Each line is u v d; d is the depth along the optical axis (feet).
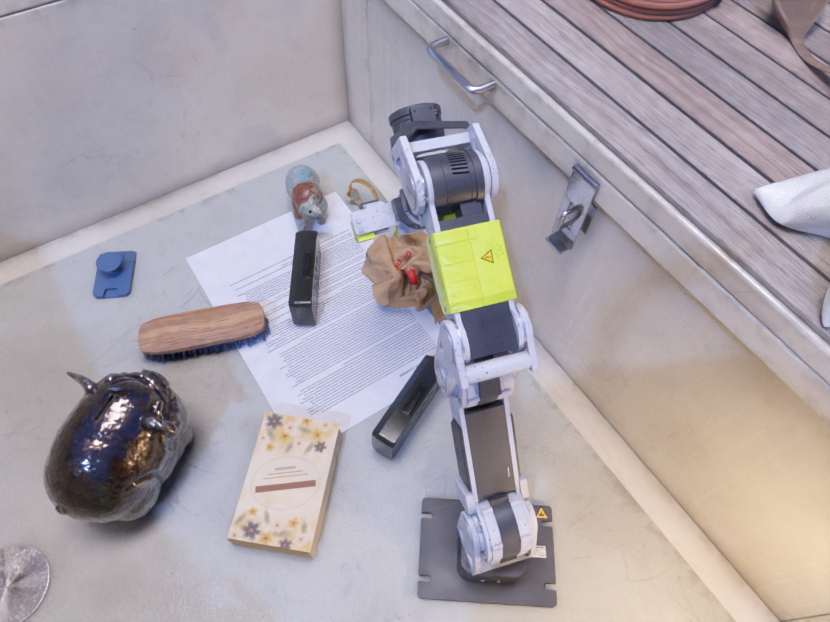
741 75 2.275
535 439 2.939
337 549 2.644
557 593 2.585
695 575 2.643
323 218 3.552
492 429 2.156
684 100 2.180
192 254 3.435
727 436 2.302
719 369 2.170
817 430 1.922
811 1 2.367
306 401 2.994
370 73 3.454
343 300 3.309
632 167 2.017
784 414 2.008
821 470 1.985
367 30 3.247
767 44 2.374
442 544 2.641
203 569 2.582
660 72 2.258
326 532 2.679
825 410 1.787
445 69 2.444
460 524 2.396
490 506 2.221
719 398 2.241
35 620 2.460
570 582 2.609
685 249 1.960
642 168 1.995
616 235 2.305
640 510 2.780
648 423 2.714
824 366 1.719
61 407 2.934
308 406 2.981
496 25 2.372
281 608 2.516
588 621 2.533
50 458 2.318
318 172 3.797
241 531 2.538
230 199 3.656
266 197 3.675
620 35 2.368
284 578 2.576
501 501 2.223
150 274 3.354
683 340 2.260
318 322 3.231
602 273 2.489
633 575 2.633
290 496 2.622
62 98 2.898
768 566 2.460
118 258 3.272
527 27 2.381
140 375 2.516
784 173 2.007
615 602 2.575
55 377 3.014
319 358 3.120
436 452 2.887
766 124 2.130
